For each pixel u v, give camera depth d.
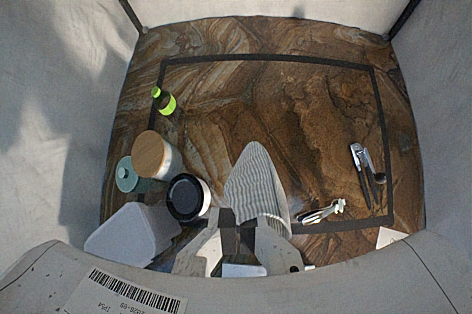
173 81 0.714
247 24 0.754
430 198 0.427
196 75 0.707
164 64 0.746
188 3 0.710
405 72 0.592
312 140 0.588
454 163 0.324
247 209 0.087
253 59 0.697
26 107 0.285
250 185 0.105
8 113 0.224
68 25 0.391
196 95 0.682
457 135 0.312
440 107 0.394
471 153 0.248
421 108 0.502
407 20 0.510
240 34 0.741
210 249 0.072
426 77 0.453
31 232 0.279
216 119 0.646
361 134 0.570
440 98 0.389
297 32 0.716
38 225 0.310
